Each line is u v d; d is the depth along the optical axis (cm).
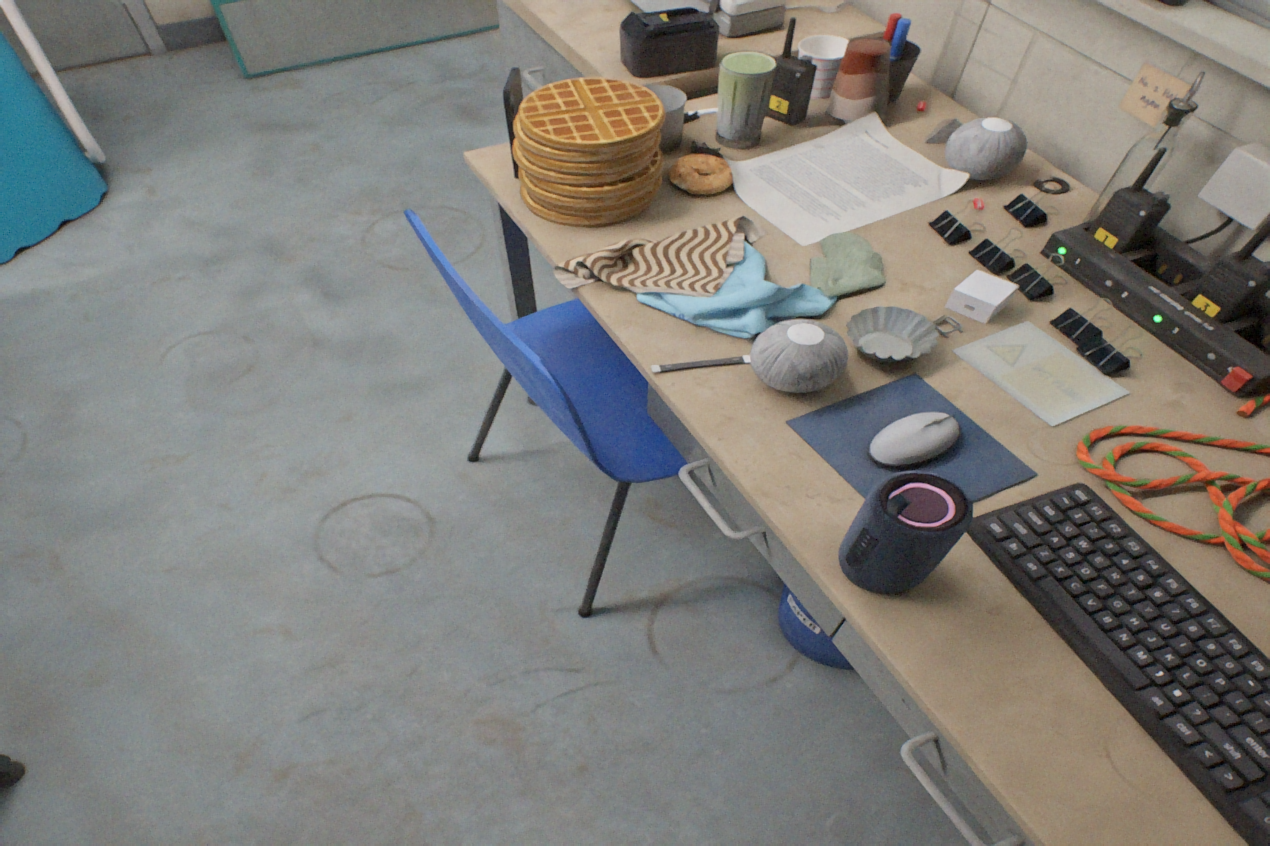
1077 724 79.0
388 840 138.6
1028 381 104.2
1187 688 79.4
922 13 142.2
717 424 101.0
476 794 142.8
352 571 168.7
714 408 102.4
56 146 221.6
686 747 147.1
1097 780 76.0
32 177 220.1
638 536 172.8
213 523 175.8
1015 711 79.8
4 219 219.3
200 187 244.8
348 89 275.4
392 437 188.9
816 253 119.2
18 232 223.9
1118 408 101.7
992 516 91.2
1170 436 98.3
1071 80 124.3
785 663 156.1
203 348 206.1
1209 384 103.8
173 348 206.2
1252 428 99.7
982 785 83.5
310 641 159.8
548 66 162.9
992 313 109.1
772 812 140.5
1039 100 130.5
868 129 135.7
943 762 89.0
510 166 132.4
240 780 144.6
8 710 152.4
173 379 200.1
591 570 152.5
